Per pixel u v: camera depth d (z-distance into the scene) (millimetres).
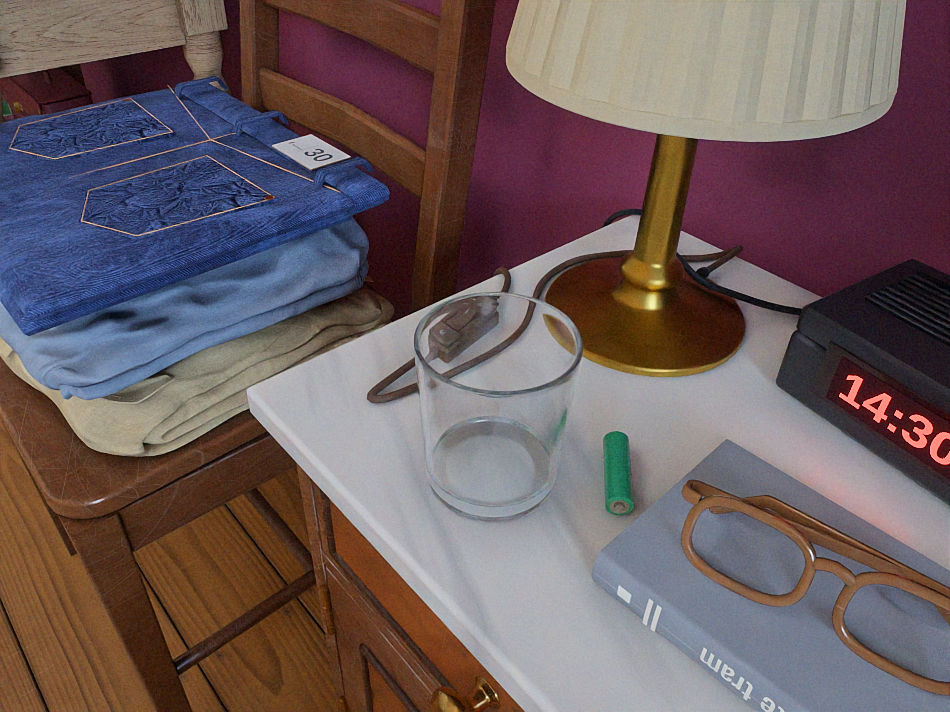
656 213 477
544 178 772
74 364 583
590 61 358
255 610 840
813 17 330
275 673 970
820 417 457
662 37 339
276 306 663
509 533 382
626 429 444
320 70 1022
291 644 1002
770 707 302
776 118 344
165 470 636
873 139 512
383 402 455
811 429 448
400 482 407
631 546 351
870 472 422
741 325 520
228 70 1242
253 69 915
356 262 698
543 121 741
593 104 363
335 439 432
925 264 477
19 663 972
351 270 692
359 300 765
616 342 496
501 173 820
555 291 546
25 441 653
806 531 326
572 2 359
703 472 389
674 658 331
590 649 333
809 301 556
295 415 447
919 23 465
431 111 688
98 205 633
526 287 561
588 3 355
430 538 379
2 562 1091
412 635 463
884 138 506
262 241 653
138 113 795
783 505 344
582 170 727
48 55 944
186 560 1102
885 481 417
